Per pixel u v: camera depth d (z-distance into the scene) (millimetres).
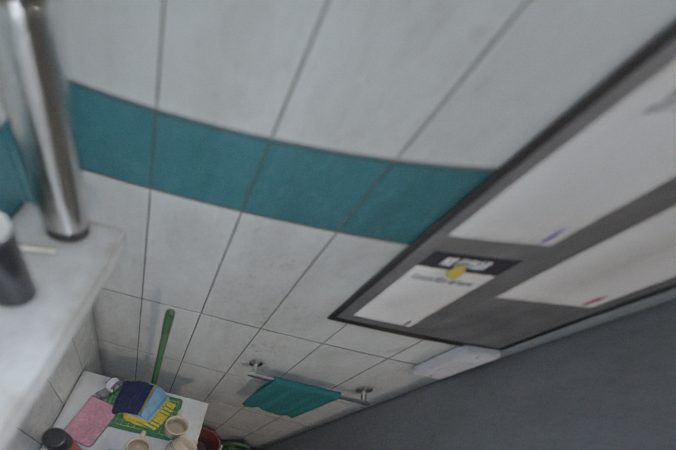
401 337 741
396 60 390
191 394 1384
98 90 468
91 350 1097
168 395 1072
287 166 482
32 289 380
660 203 464
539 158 433
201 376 1189
